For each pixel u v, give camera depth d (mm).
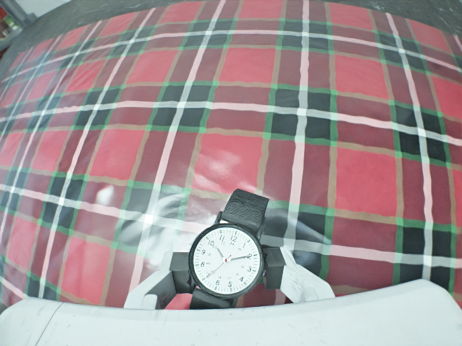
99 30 375
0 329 55
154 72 298
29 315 67
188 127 261
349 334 68
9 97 388
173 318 76
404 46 252
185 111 268
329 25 279
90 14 418
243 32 296
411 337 62
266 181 229
